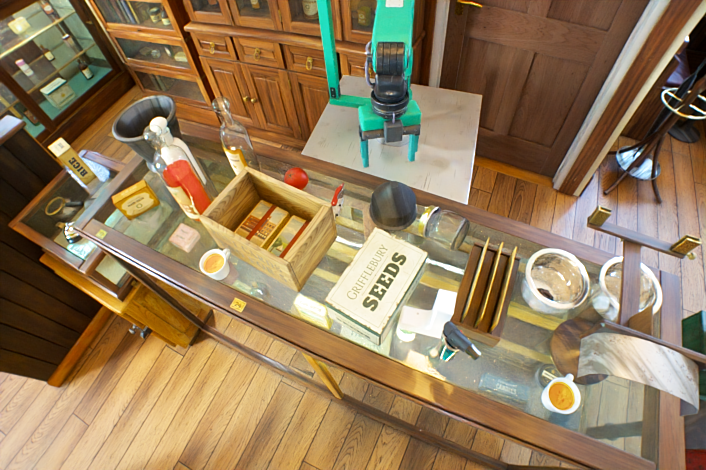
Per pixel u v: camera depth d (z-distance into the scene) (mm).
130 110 984
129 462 1550
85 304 1783
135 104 987
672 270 1871
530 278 721
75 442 1605
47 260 1435
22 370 1539
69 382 1769
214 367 1785
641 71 1440
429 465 1488
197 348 1843
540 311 740
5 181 1264
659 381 428
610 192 2192
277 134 2533
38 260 1477
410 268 730
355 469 1501
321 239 806
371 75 1785
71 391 1742
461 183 1155
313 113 2195
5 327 1417
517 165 2327
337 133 1316
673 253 597
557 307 683
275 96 2209
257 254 751
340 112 1378
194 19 2001
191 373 1773
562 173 2112
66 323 1700
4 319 1405
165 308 1551
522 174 2308
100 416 1669
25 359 1539
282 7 1711
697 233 1984
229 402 1688
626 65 1467
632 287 579
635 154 2161
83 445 1597
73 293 1695
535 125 2041
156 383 1751
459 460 1488
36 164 1351
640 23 1355
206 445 1584
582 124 1873
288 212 899
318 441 1575
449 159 1213
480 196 2240
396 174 1192
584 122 1839
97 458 1563
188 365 1796
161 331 1557
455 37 1820
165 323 1568
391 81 587
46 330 1603
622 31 1431
